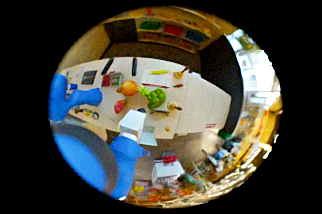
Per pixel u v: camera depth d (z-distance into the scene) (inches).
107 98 14.15
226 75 26.84
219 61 29.31
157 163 55.83
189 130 21.27
